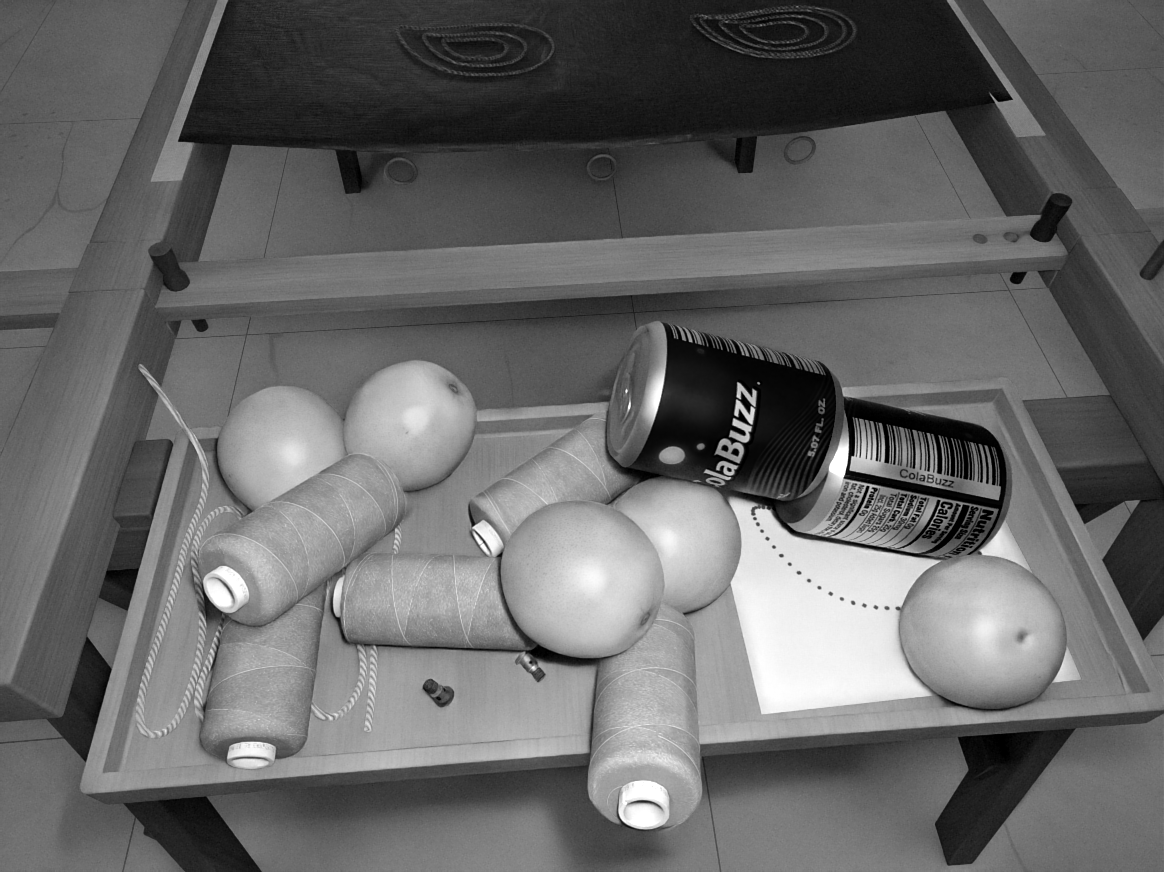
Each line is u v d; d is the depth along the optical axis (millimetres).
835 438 354
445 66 641
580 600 311
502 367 1248
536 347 1272
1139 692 373
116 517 432
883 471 360
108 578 581
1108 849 855
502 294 514
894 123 1611
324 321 1308
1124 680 381
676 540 356
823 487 361
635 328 1294
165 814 649
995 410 475
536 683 383
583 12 691
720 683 382
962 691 339
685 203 1474
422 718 374
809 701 377
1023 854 852
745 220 1445
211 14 675
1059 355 1253
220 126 584
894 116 597
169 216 527
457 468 454
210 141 573
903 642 361
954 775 898
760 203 1472
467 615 364
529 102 615
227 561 324
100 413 432
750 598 407
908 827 867
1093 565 401
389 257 528
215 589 331
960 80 610
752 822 871
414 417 393
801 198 1479
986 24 656
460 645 374
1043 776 897
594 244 534
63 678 385
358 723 373
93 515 418
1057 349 1261
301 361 1258
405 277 517
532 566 319
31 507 398
